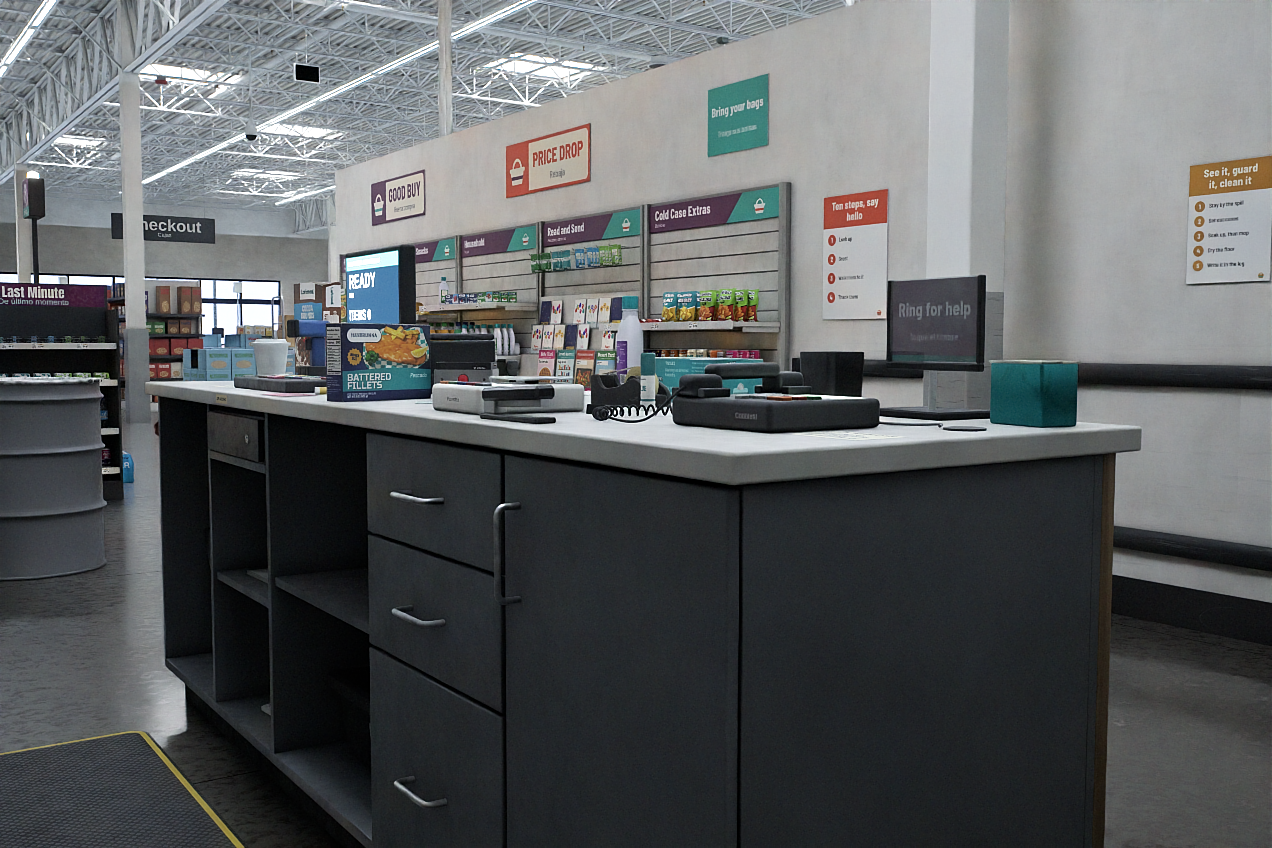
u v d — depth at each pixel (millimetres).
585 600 1506
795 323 6011
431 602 1889
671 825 1370
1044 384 1610
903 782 1444
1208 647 4082
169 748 3045
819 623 1348
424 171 9494
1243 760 2973
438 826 1899
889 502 1402
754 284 6198
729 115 6364
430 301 9417
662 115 6868
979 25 4165
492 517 1708
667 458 1333
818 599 1345
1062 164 4706
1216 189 4191
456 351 2646
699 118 6588
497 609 1706
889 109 5440
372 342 2302
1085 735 1651
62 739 3112
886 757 1424
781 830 1333
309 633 2672
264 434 2627
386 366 2329
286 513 2626
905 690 1436
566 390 1951
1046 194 4772
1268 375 4045
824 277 5818
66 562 5298
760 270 6155
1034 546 1563
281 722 2647
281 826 2555
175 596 3439
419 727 1946
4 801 2662
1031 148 4822
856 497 1370
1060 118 4706
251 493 3039
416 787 1965
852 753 1391
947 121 4257
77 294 7993
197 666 3354
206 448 3465
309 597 2441
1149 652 4014
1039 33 4770
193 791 2735
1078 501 1611
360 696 2474
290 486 2628
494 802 1737
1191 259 4276
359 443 2713
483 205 8710
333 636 2704
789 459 1281
